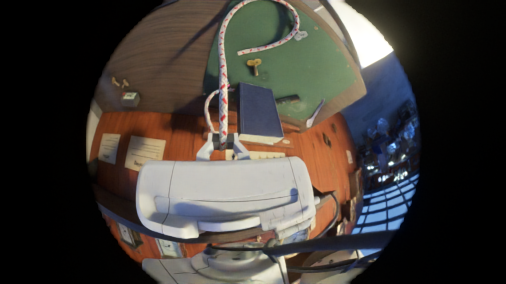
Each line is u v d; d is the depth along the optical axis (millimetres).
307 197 97
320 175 667
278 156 544
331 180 724
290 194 99
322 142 842
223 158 417
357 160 1371
